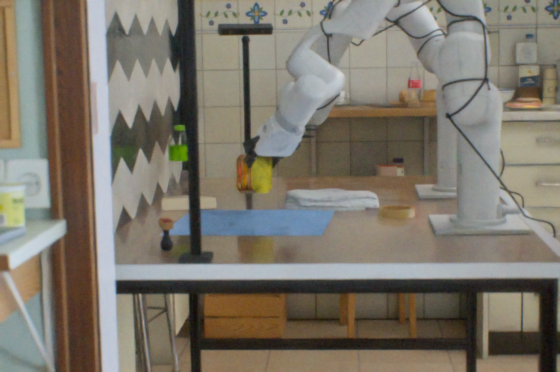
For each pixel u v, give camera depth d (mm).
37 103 1803
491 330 3912
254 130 4424
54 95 1783
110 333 1921
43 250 1830
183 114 3348
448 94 2283
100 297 1846
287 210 2688
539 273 2006
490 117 2326
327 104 2910
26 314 1691
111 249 1936
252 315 4221
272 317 4487
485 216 2359
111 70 2392
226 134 4431
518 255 2077
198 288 2057
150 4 2862
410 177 3317
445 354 3984
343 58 4367
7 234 1609
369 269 2023
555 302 2021
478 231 2306
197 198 2054
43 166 1805
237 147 4437
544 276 2006
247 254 2132
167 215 2645
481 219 2359
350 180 3268
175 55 3260
